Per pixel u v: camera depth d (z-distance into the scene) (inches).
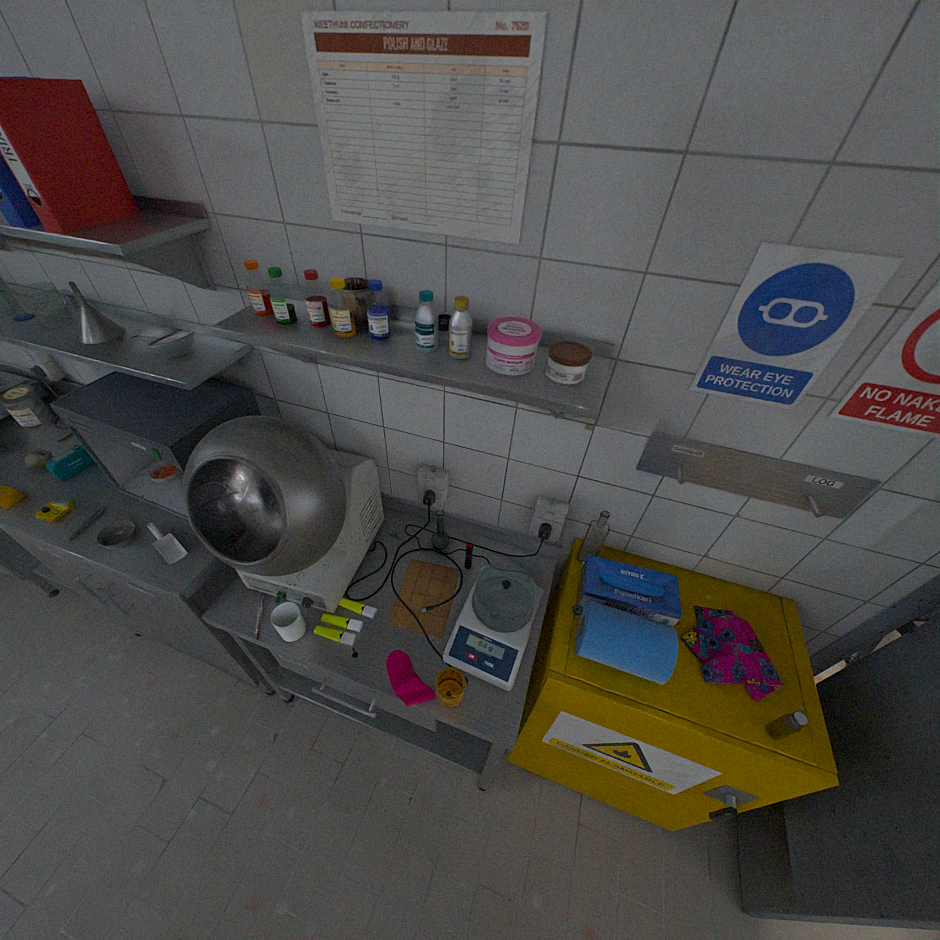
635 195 27.52
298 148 32.78
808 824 47.57
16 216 35.03
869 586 41.34
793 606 45.19
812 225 25.53
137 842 57.28
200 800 60.73
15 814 59.07
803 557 41.84
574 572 47.58
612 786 53.95
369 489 49.74
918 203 23.44
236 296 44.76
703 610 44.46
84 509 53.40
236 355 46.95
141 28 31.04
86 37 32.77
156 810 59.79
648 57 23.31
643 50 23.21
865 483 34.58
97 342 47.36
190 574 47.00
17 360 70.08
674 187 26.62
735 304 29.48
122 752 64.70
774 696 38.49
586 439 41.41
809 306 28.10
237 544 43.83
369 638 46.29
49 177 32.75
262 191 36.09
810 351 29.79
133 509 53.61
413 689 42.24
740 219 26.49
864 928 53.21
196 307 47.85
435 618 48.02
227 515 44.37
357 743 66.38
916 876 35.08
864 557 39.40
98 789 61.33
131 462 55.64
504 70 25.59
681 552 46.99
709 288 29.52
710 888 55.52
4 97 29.39
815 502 37.23
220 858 56.34
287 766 63.96
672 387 35.05
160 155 37.14
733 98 23.23
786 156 24.00
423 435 48.84
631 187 27.32
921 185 22.96
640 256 29.67
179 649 67.76
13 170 31.93
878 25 20.09
